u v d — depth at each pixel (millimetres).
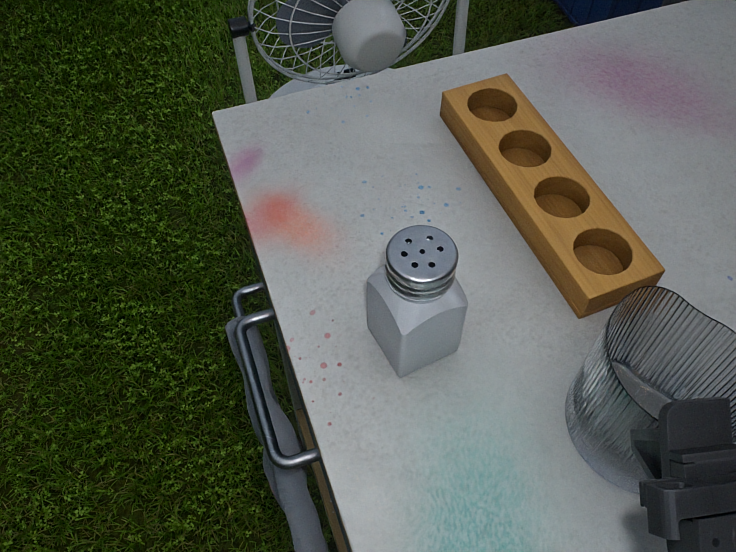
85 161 1569
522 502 387
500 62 606
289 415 1225
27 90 1721
